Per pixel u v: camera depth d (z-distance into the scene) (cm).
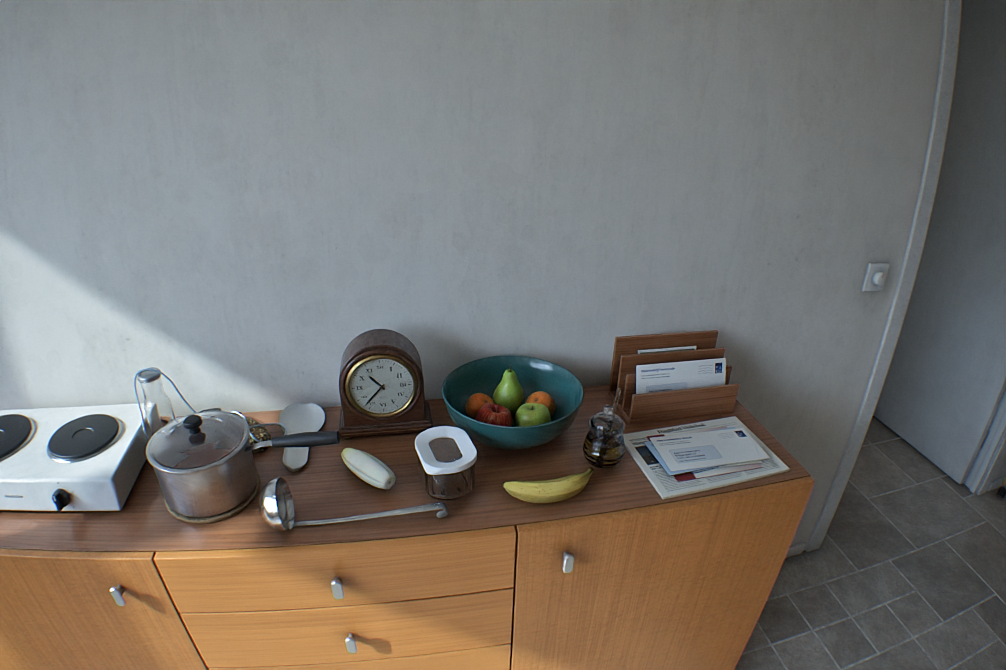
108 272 101.0
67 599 79.8
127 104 88.8
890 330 149.3
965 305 209.8
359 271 112.8
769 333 141.1
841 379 154.5
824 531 184.5
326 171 103.0
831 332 145.8
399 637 97.4
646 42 104.0
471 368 122.3
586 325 128.8
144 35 84.3
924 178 129.7
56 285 99.1
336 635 94.2
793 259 132.9
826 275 137.2
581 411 124.4
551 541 93.6
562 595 100.6
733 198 122.5
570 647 109.0
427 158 106.0
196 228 101.9
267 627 90.3
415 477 102.5
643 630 111.7
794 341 144.1
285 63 92.9
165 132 92.9
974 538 185.1
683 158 116.1
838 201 128.4
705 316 134.5
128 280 102.7
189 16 85.0
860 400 160.5
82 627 83.2
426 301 118.6
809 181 124.4
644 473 105.0
